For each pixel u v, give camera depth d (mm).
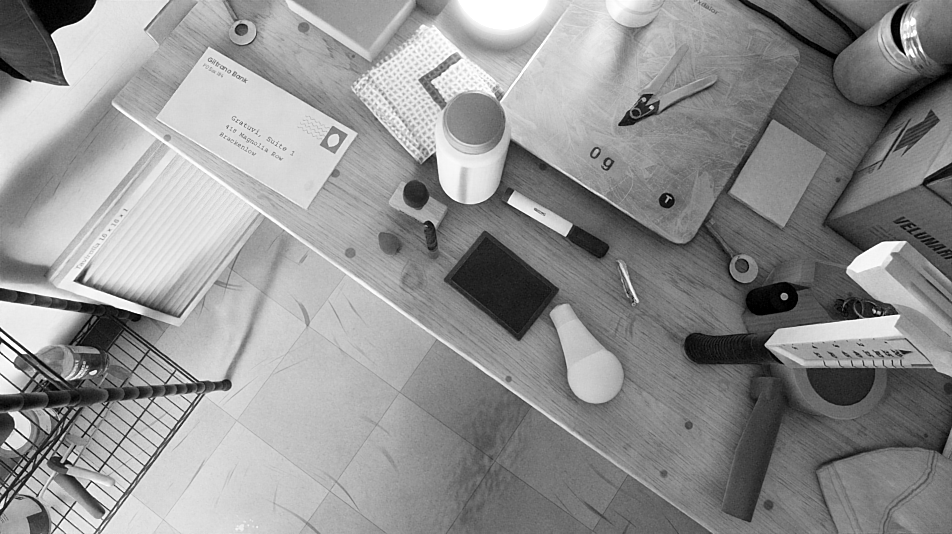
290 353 1533
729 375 651
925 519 599
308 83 704
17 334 1206
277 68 707
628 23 682
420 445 1498
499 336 655
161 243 1343
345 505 1469
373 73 681
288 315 1550
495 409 1517
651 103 675
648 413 643
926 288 296
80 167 1086
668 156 664
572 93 676
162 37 1052
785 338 456
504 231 676
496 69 712
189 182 1323
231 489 1471
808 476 633
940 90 625
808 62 721
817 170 696
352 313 1554
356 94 688
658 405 644
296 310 1553
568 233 661
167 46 710
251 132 688
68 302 1251
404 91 677
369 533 1458
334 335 1543
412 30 719
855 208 628
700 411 644
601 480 1490
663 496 629
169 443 1487
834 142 703
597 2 697
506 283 652
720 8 699
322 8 689
